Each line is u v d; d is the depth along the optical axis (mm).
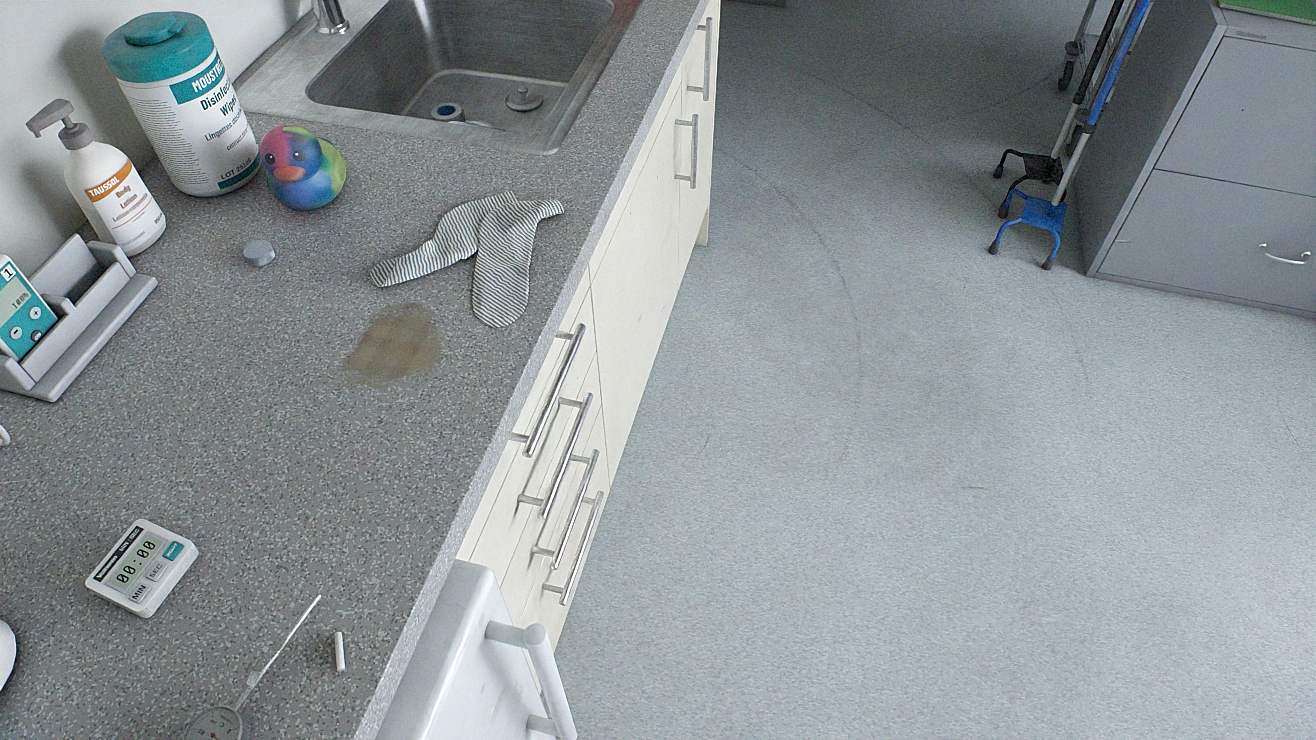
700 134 1843
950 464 1838
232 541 717
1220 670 1537
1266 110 1758
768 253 2274
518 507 1048
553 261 947
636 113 1137
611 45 1246
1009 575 1667
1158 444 1873
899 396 1960
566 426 1203
